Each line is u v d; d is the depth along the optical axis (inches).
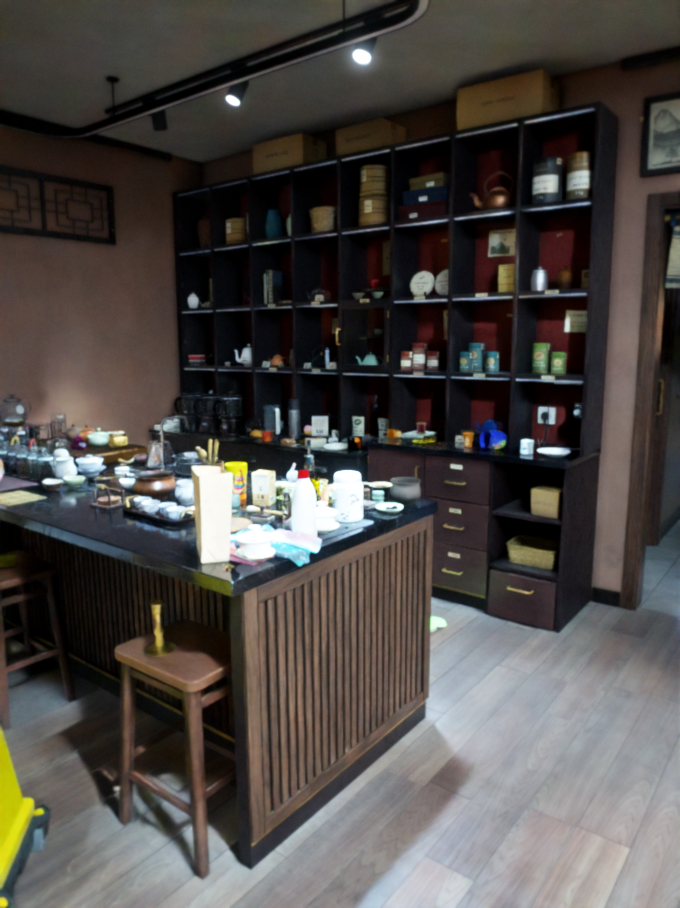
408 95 141.34
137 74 128.66
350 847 72.09
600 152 117.75
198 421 184.16
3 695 93.74
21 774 84.24
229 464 95.20
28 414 160.18
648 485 133.10
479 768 85.59
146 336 185.23
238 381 192.78
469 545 133.88
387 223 145.77
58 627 99.78
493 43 115.96
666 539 184.33
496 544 133.91
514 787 81.78
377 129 144.62
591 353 124.22
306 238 160.41
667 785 81.52
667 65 118.21
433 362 149.55
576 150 129.47
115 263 175.02
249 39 114.19
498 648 119.56
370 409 168.60
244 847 68.85
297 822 74.53
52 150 157.95
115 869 68.80
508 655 116.83
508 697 102.95
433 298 141.47
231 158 186.78
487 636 124.52
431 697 103.17
